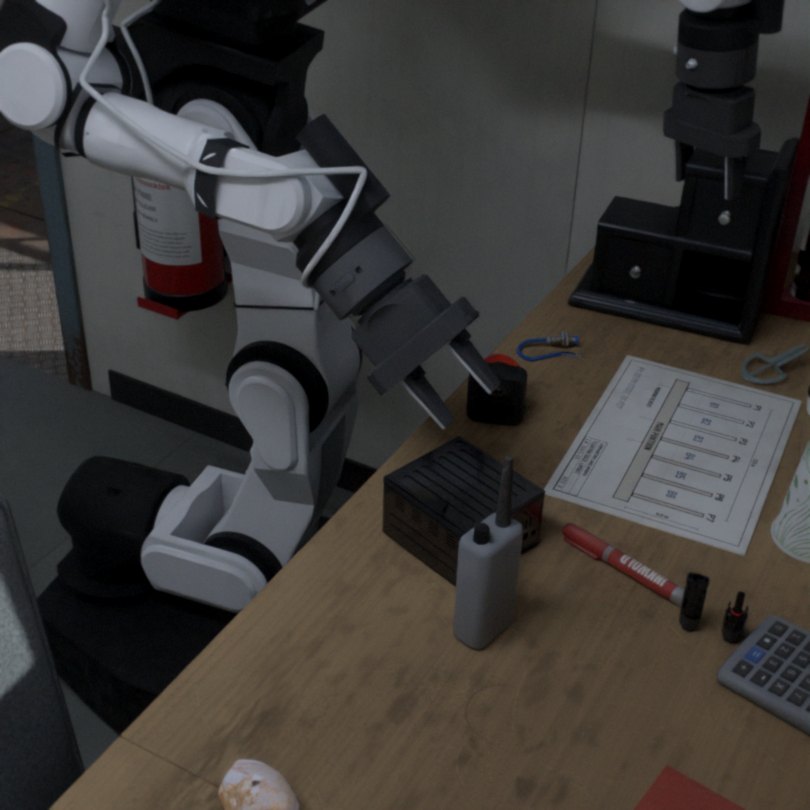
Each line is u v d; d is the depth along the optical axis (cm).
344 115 201.0
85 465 190.2
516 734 101.2
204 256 215.1
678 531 122.5
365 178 110.0
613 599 114.6
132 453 251.4
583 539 119.4
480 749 99.8
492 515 106.3
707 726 102.5
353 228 110.8
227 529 179.5
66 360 268.1
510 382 132.9
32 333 288.0
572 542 120.4
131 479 187.5
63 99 113.3
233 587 178.5
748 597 115.4
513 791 96.5
